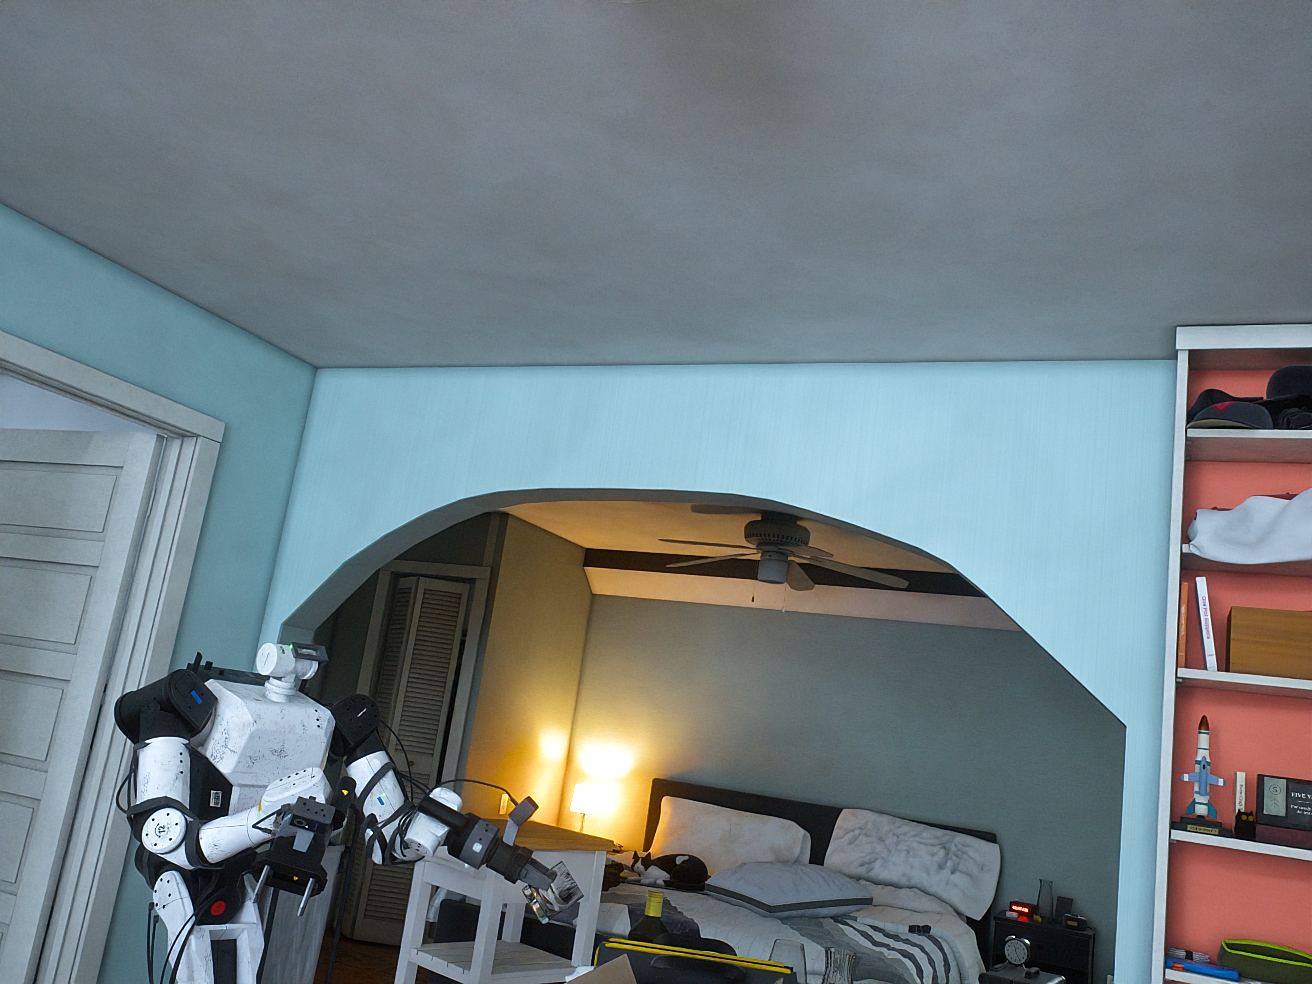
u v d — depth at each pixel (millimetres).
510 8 1802
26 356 2979
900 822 6020
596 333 3245
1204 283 2398
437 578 6541
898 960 4216
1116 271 2401
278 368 3848
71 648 3470
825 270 2604
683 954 1930
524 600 6594
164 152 2489
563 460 3498
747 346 3173
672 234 2532
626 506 5714
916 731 6317
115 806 3294
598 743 7092
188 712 2118
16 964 3228
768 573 5282
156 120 2347
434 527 3789
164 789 2025
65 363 3084
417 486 3706
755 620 6872
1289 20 1576
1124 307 2571
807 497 3138
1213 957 2471
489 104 2098
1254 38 1623
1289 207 2055
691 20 1767
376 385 3889
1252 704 2563
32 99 2334
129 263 3225
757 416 3264
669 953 1929
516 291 3011
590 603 7358
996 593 2863
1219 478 2710
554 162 2281
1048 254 2369
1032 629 2806
